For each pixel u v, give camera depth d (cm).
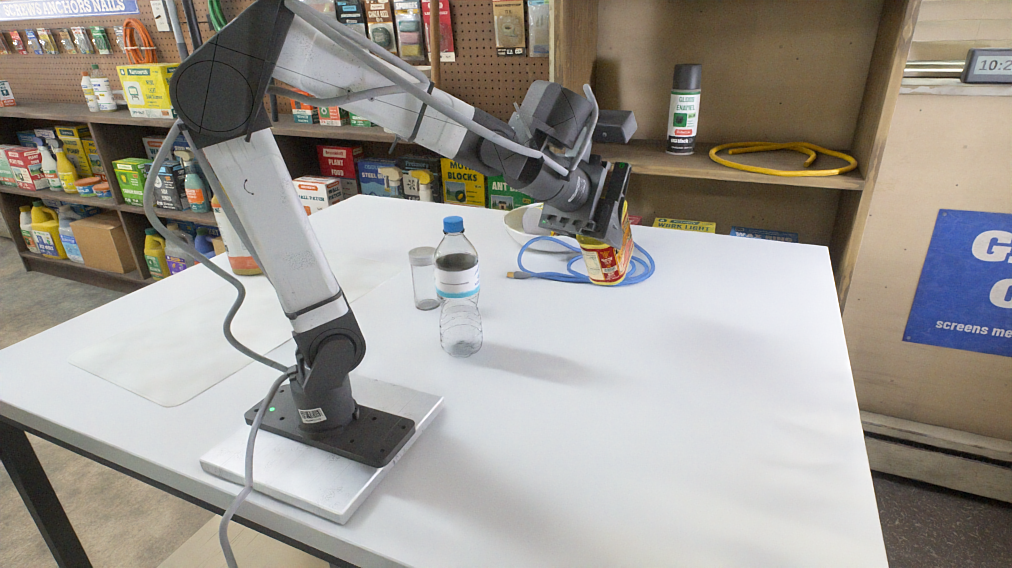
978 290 132.9
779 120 135.9
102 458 69.7
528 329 85.7
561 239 108.0
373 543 51.3
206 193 239.3
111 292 286.8
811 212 141.2
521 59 178.8
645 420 65.7
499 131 56.7
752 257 108.2
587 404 68.7
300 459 59.3
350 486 55.6
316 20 41.7
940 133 124.1
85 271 292.5
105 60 258.5
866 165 109.7
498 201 193.9
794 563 48.2
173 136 50.3
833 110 130.5
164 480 62.5
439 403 67.6
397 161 209.3
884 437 156.0
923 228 132.6
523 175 60.9
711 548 49.8
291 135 194.6
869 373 151.3
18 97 297.8
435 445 62.9
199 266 112.1
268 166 48.7
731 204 148.4
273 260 52.2
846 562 48.2
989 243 128.3
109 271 281.4
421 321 88.9
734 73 135.8
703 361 76.5
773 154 130.4
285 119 213.5
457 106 53.7
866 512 52.9
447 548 50.6
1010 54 115.3
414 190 206.9
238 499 52.9
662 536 51.1
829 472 57.5
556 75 125.2
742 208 147.6
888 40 107.5
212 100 43.5
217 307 95.0
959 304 135.7
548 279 101.5
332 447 59.5
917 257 135.6
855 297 145.0
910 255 136.0
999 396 140.4
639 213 159.7
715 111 140.9
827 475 57.2
